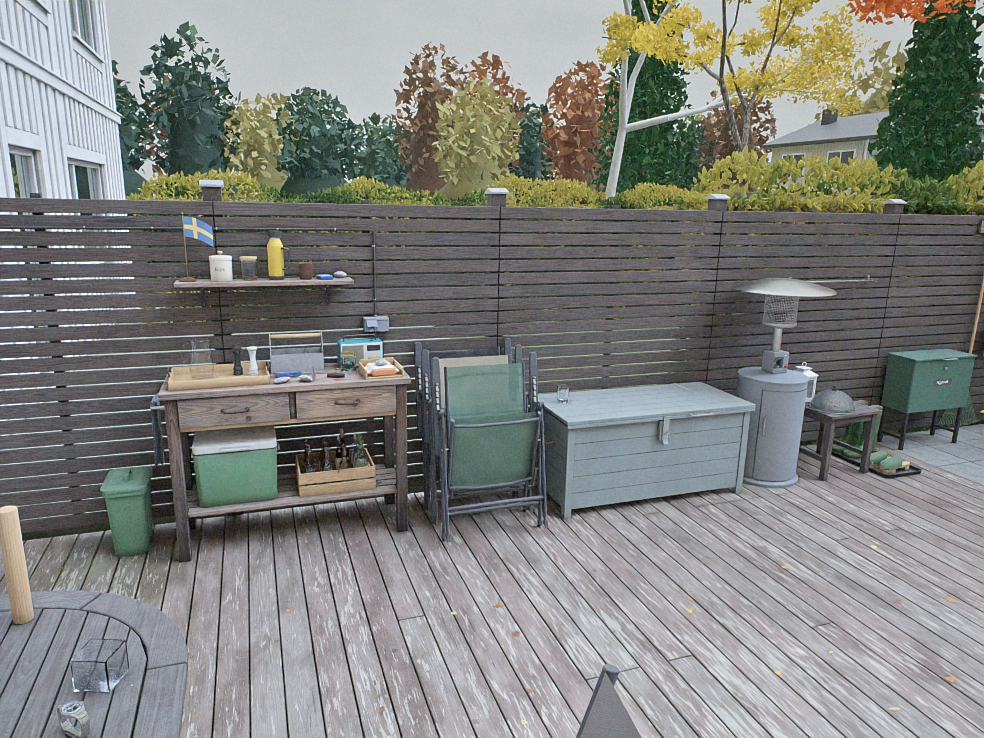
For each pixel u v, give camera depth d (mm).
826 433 4592
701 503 4255
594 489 4034
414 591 3259
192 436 3761
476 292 4113
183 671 1546
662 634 2956
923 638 2970
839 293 5054
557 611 3105
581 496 4015
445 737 2366
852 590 3329
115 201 3381
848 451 5056
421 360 3837
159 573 3341
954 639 2967
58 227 3317
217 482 3468
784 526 3975
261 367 3685
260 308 3724
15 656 1583
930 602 3241
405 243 3904
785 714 2514
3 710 1420
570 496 3982
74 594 1830
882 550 3723
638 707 2527
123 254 3446
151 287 3523
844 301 5088
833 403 4587
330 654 2780
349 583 3291
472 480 3762
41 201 3279
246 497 3538
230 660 2731
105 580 3270
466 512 3727
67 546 3574
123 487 3400
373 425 4092
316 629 2938
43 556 3471
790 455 4501
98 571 3346
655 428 4079
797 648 2884
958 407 5351
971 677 2734
